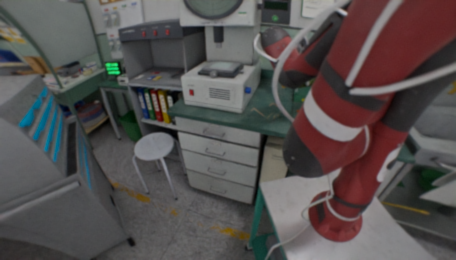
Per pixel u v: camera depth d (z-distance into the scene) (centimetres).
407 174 130.3
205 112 98.8
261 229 125.8
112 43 158.0
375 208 57.3
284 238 52.5
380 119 34.2
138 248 110.0
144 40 141.3
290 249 49.4
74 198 72.0
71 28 138.3
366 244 47.4
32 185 59.0
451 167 63.1
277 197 65.1
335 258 45.3
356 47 17.5
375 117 31.2
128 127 188.6
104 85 160.4
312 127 27.8
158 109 150.6
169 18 133.7
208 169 120.5
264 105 104.8
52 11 125.5
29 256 102.2
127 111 210.4
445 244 107.7
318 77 25.4
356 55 17.9
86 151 109.7
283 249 50.3
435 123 94.7
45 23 123.1
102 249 96.5
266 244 95.4
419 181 120.8
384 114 32.9
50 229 70.3
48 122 72.5
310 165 32.8
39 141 58.6
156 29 105.2
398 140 32.0
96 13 148.7
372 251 45.5
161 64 158.3
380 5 14.1
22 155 53.3
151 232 121.2
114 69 163.1
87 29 151.9
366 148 37.4
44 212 65.4
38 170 58.1
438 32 13.3
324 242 50.0
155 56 155.2
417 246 46.4
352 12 16.8
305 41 64.2
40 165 57.8
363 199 42.3
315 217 56.6
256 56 113.4
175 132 198.7
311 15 100.8
